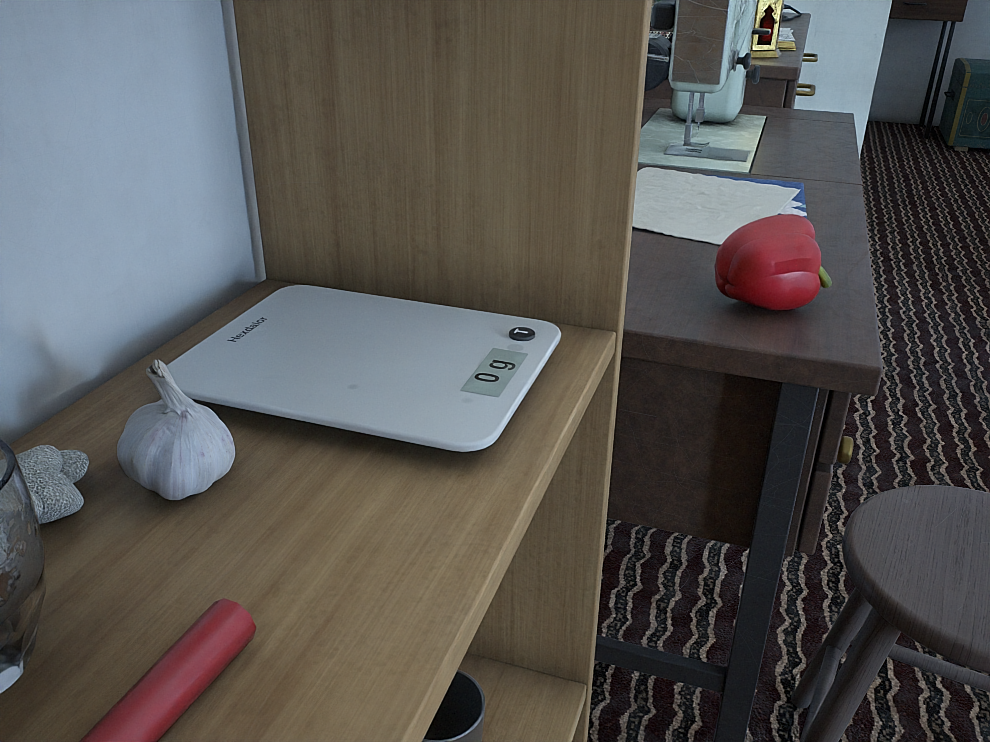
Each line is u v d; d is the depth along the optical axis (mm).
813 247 716
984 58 4757
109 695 338
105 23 530
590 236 610
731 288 732
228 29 643
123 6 542
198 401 538
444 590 392
